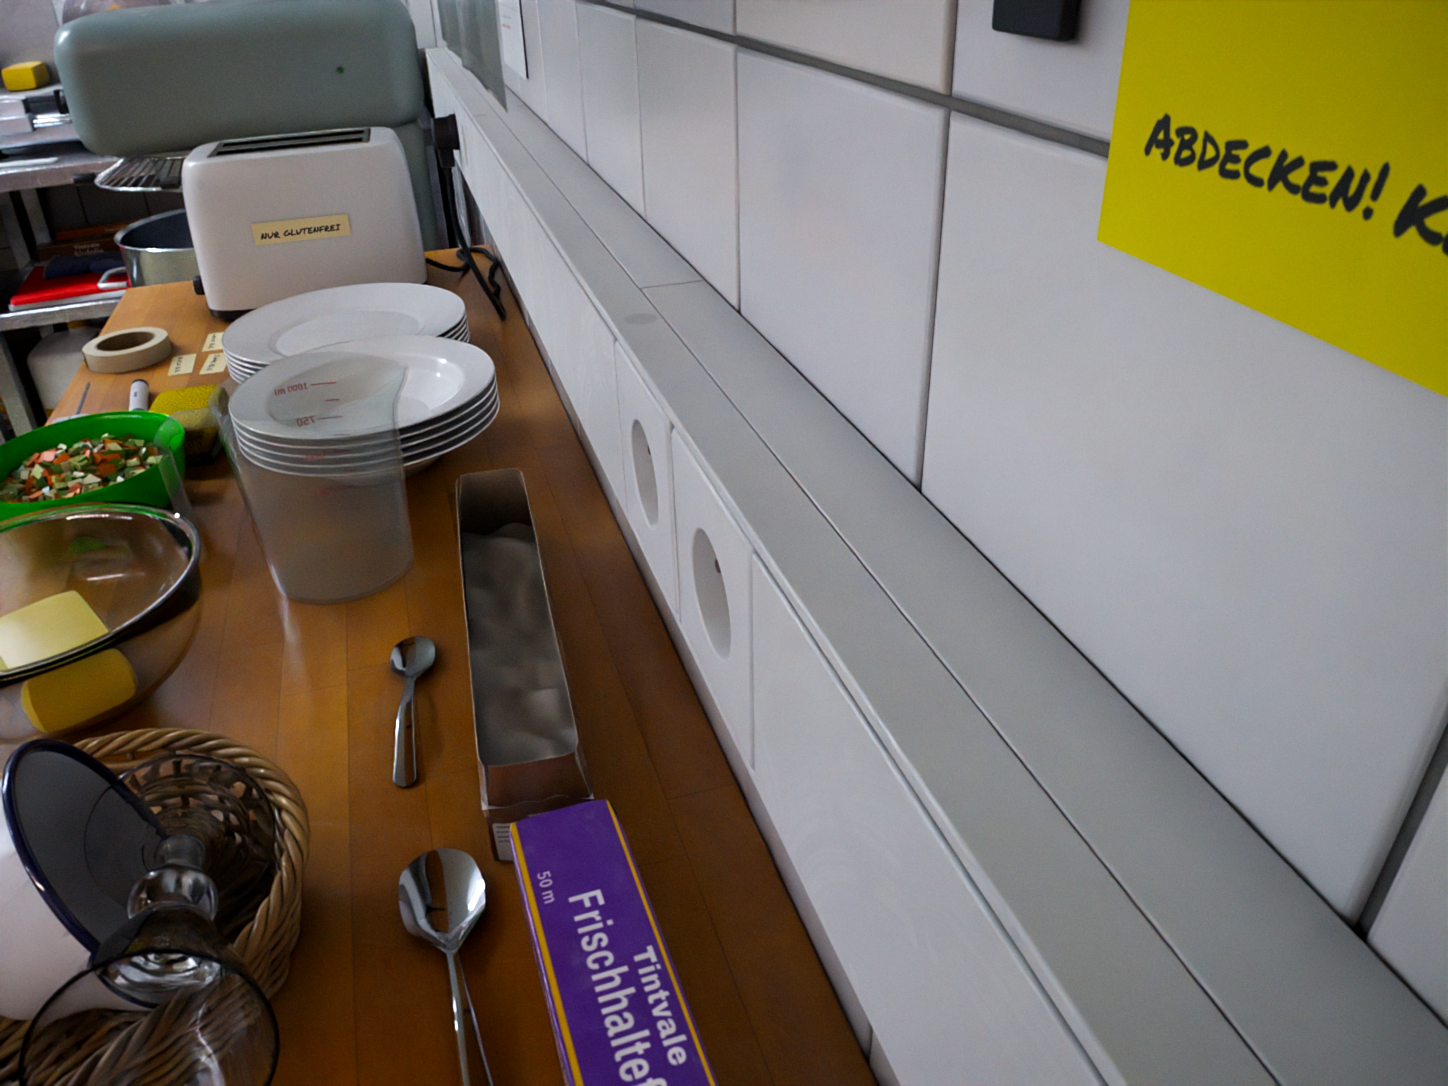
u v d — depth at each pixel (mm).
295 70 1512
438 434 820
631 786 567
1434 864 144
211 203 1174
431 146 2287
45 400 2346
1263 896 166
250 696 639
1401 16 125
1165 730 201
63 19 2220
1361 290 139
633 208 570
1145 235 180
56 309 2209
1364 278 138
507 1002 453
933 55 239
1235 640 178
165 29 1441
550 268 546
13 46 2213
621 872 450
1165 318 181
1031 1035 163
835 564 255
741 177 386
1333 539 153
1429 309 130
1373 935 157
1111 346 196
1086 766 193
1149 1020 148
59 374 2321
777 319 376
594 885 444
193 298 1339
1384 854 154
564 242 511
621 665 658
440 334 1041
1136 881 170
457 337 1084
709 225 437
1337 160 139
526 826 474
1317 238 145
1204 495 179
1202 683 188
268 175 1174
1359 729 154
